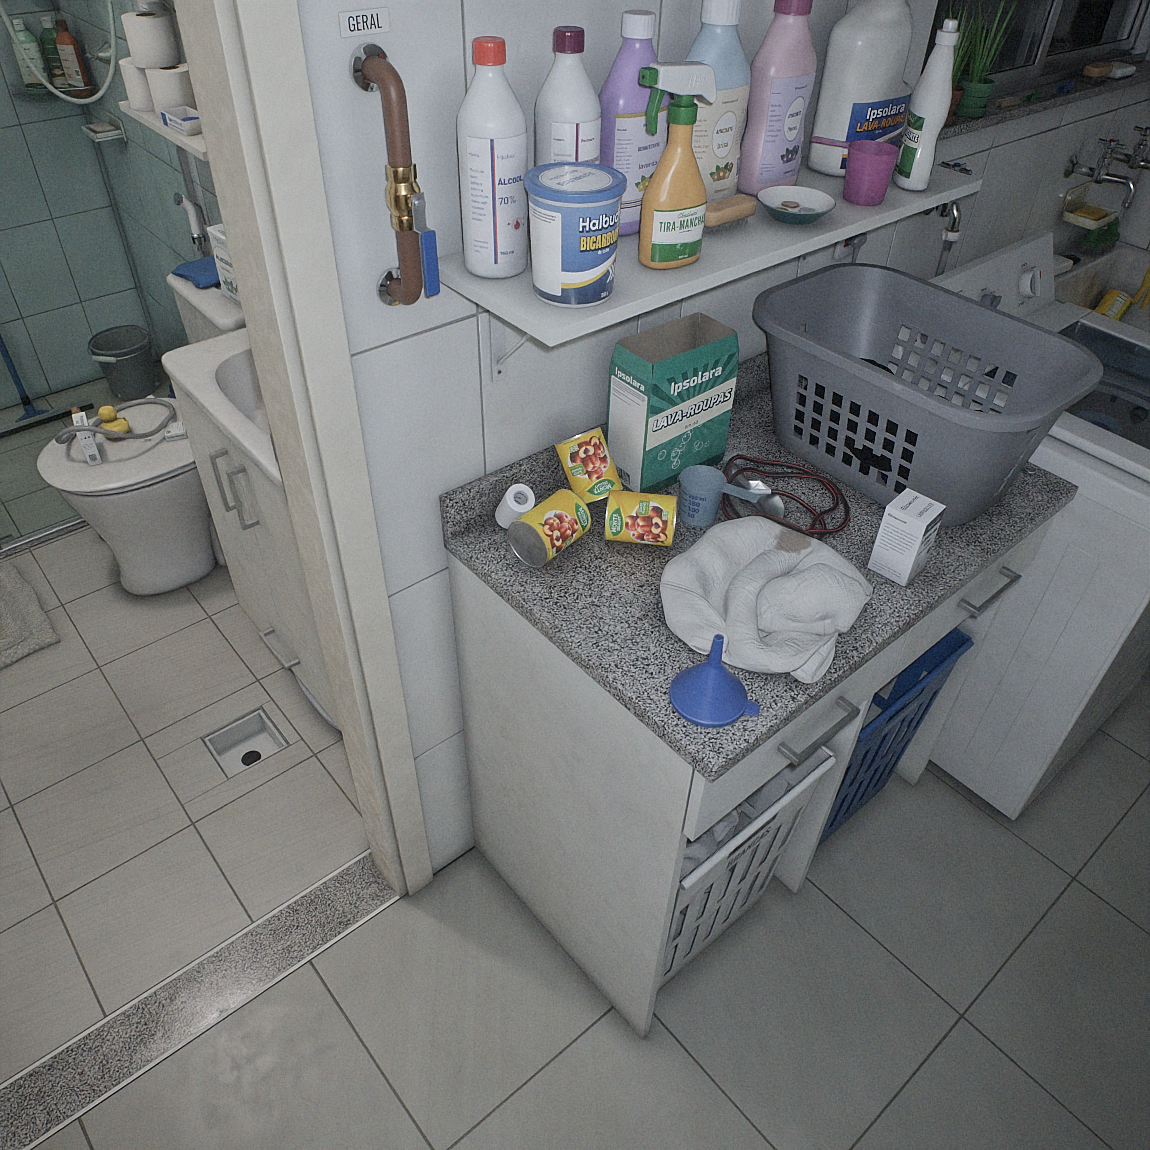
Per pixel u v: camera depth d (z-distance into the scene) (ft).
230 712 7.231
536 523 4.155
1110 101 6.896
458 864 6.284
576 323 3.206
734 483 4.858
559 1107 5.132
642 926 4.674
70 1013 5.422
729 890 5.305
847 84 4.235
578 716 4.198
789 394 4.832
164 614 8.044
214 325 7.155
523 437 4.499
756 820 4.719
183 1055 5.270
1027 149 6.402
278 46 2.759
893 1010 5.599
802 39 3.884
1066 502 4.926
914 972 5.788
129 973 5.623
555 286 3.242
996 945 5.936
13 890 6.012
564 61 3.215
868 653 3.957
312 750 6.980
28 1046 5.266
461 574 4.545
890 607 4.157
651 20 3.354
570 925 5.540
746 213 3.892
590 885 4.993
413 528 4.324
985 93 5.534
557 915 5.649
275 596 6.368
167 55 6.433
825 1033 5.484
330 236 3.212
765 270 5.097
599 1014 5.538
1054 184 6.999
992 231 6.708
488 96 3.061
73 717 7.137
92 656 7.644
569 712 4.255
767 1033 5.477
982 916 6.091
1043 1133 5.079
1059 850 6.490
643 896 4.500
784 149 4.155
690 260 3.599
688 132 3.285
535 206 3.098
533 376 4.321
